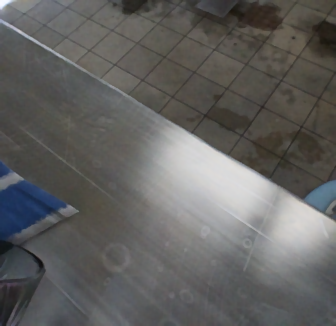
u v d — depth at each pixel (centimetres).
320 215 14.0
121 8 148.3
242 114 113.2
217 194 14.8
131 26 141.4
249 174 15.2
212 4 145.4
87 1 152.9
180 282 13.0
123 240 14.0
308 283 12.7
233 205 14.5
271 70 122.7
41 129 17.4
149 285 13.0
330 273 12.8
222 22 138.6
